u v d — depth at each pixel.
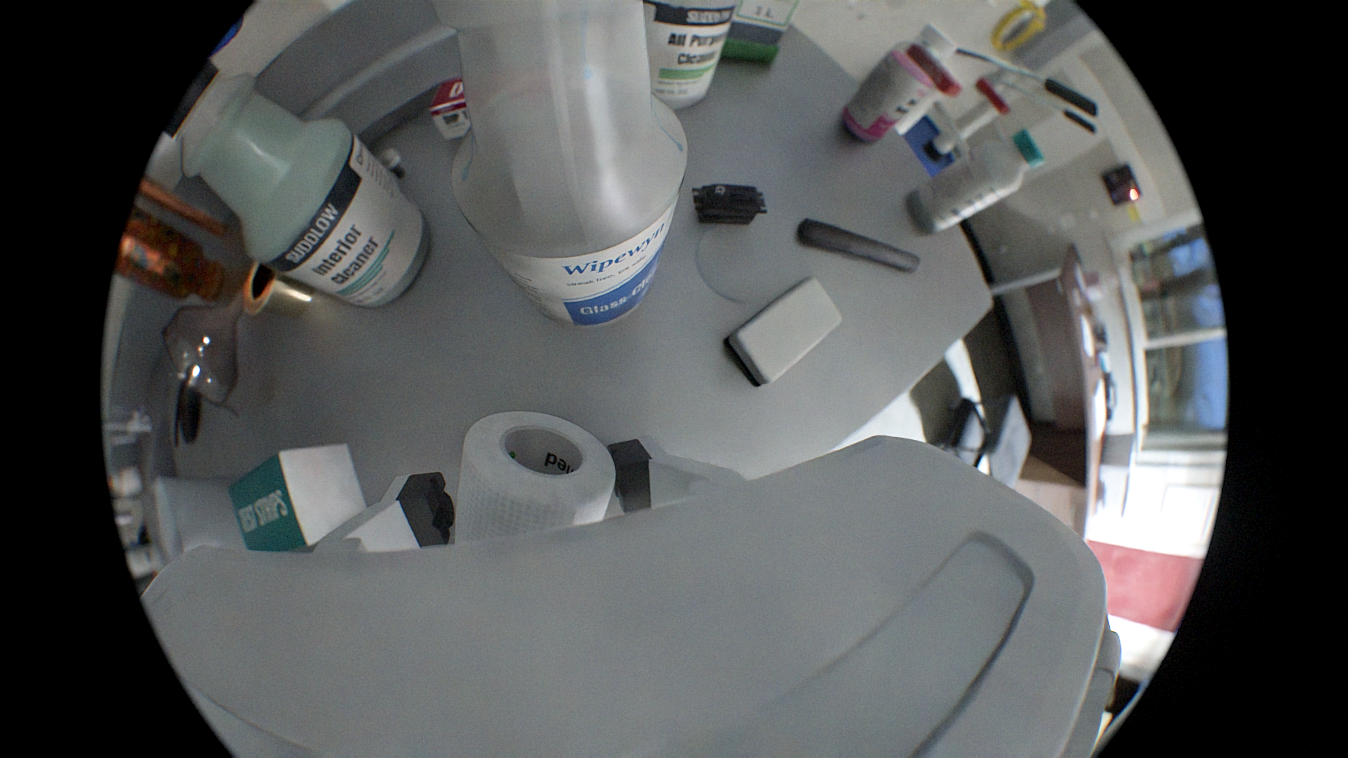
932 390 1.310
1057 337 0.969
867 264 0.243
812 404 0.226
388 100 0.182
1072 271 0.657
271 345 0.162
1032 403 1.360
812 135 0.246
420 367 0.189
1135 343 0.457
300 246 0.087
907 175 0.265
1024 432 0.946
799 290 0.204
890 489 0.053
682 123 0.226
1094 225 0.525
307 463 0.129
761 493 0.056
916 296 0.251
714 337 0.218
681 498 0.084
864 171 0.253
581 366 0.205
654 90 0.200
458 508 0.074
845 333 0.234
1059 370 1.009
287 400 0.165
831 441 0.227
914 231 0.257
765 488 0.058
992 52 0.350
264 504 0.100
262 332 0.159
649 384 0.211
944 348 0.253
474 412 0.194
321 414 0.172
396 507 0.063
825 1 0.308
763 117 0.239
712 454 0.214
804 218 0.236
